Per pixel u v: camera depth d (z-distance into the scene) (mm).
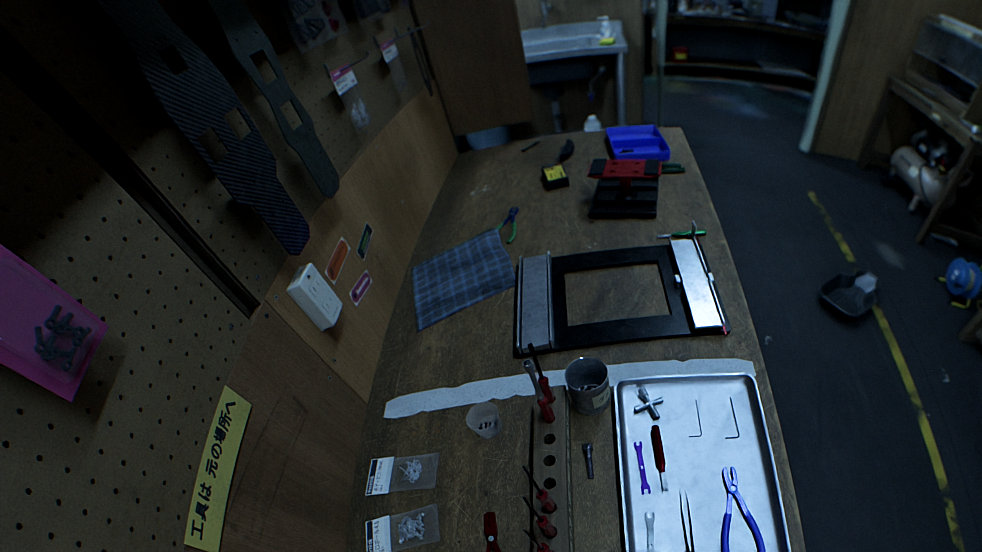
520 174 711
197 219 168
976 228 1668
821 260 1615
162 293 162
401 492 520
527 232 647
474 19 381
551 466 482
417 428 544
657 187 662
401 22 300
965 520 1312
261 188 213
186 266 179
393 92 396
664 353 570
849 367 1458
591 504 515
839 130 1720
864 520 1309
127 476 166
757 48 2223
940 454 1374
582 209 664
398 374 568
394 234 564
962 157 1085
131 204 94
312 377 419
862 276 1532
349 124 331
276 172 224
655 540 501
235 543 303
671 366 564
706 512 509
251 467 326
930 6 649
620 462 509
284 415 374
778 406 1407
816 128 1766
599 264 609
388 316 594
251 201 208
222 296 239
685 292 570
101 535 141
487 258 623
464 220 667
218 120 119
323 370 440
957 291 1521
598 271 614
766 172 1826
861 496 1329
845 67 1224
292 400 386
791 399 1415
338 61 232
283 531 378
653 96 2187
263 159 196
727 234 1644
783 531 492
